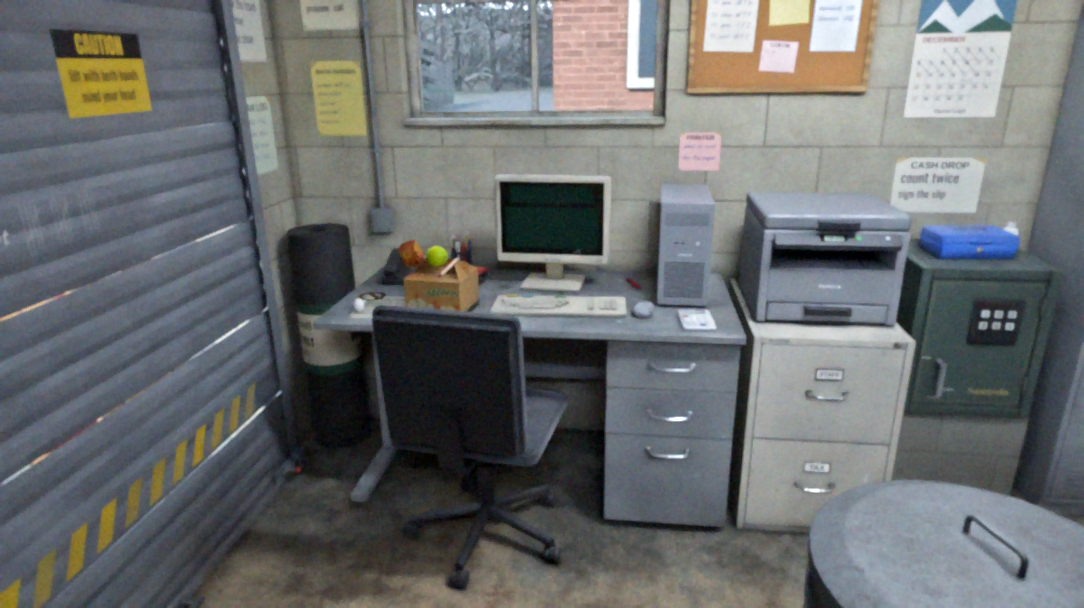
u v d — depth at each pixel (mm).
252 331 2445
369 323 2244
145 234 1924
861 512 1136
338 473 2734
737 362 2133
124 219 1837
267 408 2554
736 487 2403
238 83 2279
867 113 2462
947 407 2366
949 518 1103
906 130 2463
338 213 2849
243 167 2396
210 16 2202
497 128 2650
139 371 1898
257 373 2487
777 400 2200
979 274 2207
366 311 2353
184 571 2098
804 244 2108
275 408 2604
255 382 2475
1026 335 2253
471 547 2172
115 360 1808
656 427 2243
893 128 2467
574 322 2225
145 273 1910
